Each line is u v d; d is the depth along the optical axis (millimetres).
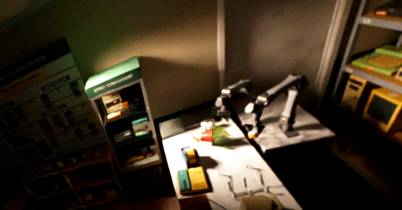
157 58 2163
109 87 2017
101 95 2076
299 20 1900
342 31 1870
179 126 2405
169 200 2909
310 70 2150
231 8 1891
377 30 1852
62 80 2371
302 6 1837
